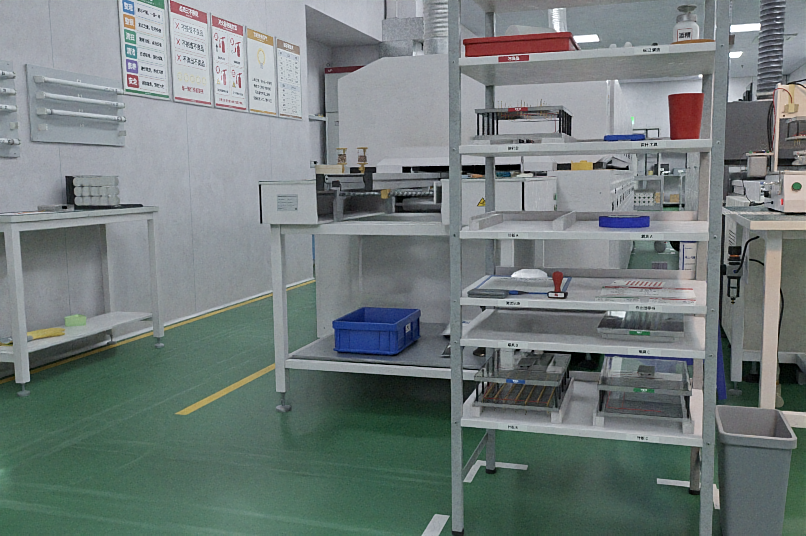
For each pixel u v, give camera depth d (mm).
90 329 3753
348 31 7904
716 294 1694
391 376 3493
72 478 2359
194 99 5056
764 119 4299
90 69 4127
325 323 3906
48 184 3857
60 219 3446
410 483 2277
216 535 1966
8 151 3600
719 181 1665
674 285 2019
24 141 3705
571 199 3474
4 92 3516
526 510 2085
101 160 4222
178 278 4934
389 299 3539
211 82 5254
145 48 4560
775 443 1741
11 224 3178
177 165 4898
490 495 2185
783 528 1965
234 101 5540
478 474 2338
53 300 3906
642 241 10139
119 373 3624
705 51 1649
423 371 2808
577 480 2283
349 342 3009
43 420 2933
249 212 5790
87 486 2295
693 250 3067
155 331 4159
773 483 1765
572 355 3848
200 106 5133
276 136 6180
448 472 2357
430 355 2965
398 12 8588
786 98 2780
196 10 5058
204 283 5224
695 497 2155
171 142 4831
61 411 3043
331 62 8860
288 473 2368
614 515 2048
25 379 3268
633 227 1868
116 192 3903
